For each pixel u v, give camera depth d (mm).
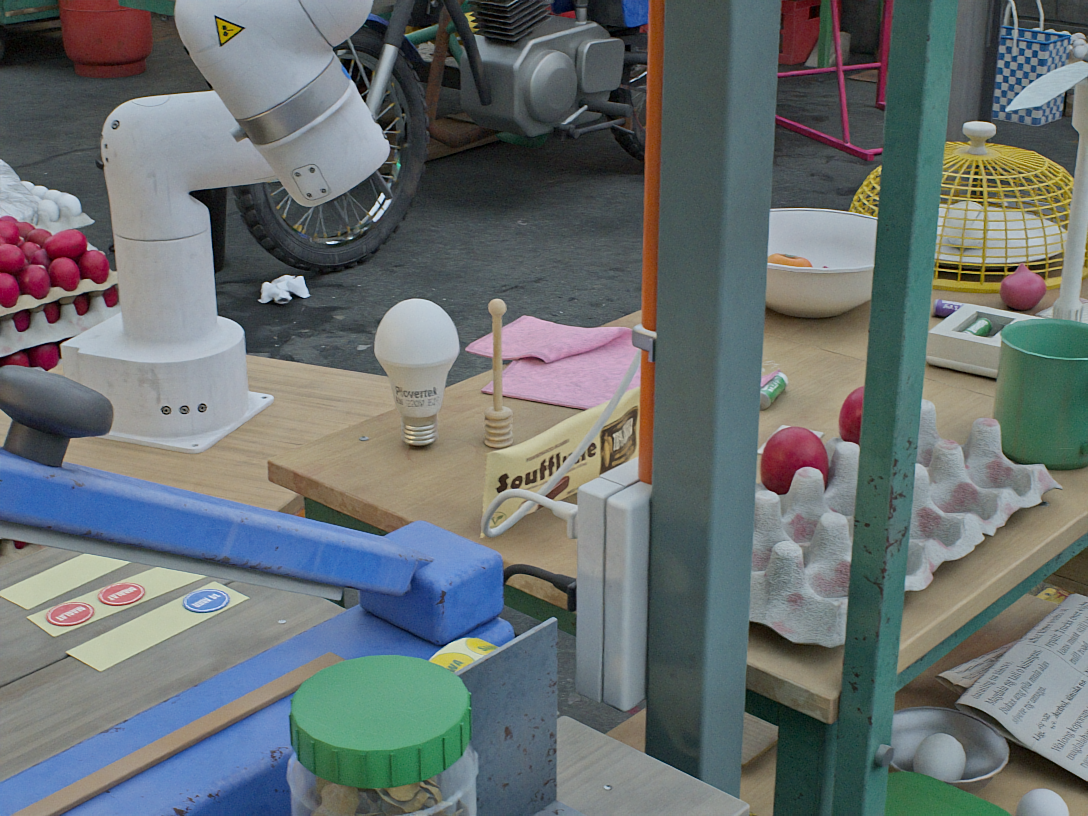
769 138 829
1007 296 1526
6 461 674
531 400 1342
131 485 727
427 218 4382
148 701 951
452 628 879
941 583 1073
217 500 781
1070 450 1217
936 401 1343
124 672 978
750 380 872
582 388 1360
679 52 808
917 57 811
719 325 840
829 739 997
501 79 4187
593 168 4826
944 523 1095
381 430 1291
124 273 1459
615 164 4866
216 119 1427
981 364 1381
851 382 1379
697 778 941
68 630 1019
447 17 4136
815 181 4701
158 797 764
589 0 4412
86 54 5865
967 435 1282
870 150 4940
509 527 1046
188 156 1420
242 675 857
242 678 855
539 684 825
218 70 1088
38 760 899
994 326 1440
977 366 1383
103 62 5878
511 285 3899
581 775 886
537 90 4181
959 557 1066
